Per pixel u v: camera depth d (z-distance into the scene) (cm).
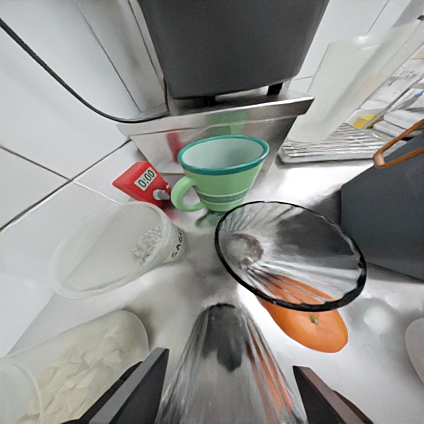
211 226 16.3
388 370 7.5
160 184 19.0
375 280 10.4
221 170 7.9
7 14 10.1
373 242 9.3
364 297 9.8
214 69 12.6
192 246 14.8
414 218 7.8
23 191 11.3
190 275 12.6
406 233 7.7
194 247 14.6
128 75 22.3
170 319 10.5
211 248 14.3
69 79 14.2
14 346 10.7
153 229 17.4
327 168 21.2
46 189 12.7
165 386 8.2
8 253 10.7
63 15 13.5
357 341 8.4
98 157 17.7
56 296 13.0
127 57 22.0
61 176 14.1
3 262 10.4
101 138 18.1
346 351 8.1
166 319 10.5
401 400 6.8
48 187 12.9
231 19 9.8
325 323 7.0
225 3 9.2
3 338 10.6
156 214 12.6
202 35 10.8
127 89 22.4
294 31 11.0
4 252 10.5
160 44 13.0
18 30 10.7
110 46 18.8
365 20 39.2
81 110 15.5
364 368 7.6
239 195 12.2
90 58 16.3
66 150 14.2
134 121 14.5
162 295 11.8
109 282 7.8
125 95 22.0
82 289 6.6
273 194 18.8
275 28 10.4
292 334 7.2
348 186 15.8
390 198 10.0
